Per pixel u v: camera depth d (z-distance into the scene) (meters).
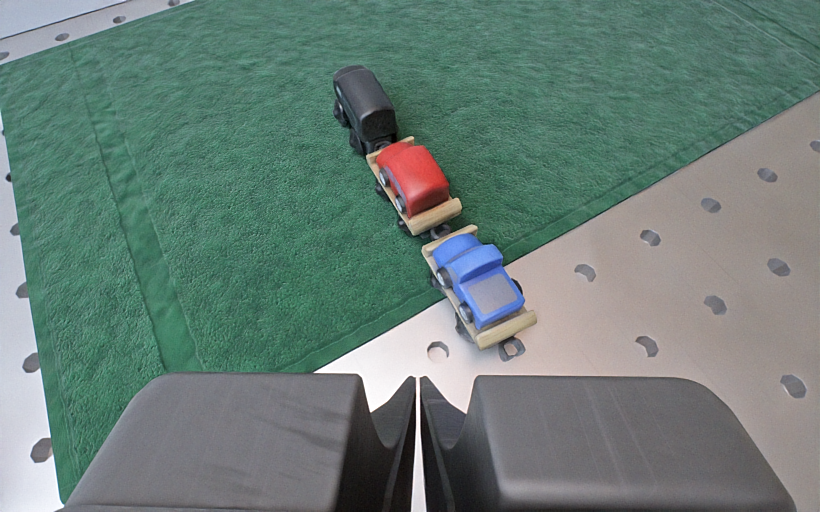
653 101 0.310
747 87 0.314
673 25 0.351
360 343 0.231
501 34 0.353
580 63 0.333
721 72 0.323
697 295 0.242
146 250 0.264
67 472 0.205
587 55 0.337
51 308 0.247
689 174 0.283
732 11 0.357
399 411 0.096
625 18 0.358
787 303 0.238
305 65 0.343
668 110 0.306
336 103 0.295
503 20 0.362
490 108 0.313
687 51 0.335
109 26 0.383
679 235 0.261
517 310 0.204
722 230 0.262
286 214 0.273
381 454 0.051
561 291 0.246
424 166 0.226
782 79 0.317
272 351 0.231
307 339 0.233
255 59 0.348
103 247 0.266
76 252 0.265
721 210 0.269
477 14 0.367
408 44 0.351
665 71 0.325
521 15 0.364
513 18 0.363
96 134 0.313
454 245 0.213
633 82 0.321
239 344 0.233
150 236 0.269
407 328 0.239
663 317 0.237
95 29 0.382
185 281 0.253
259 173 0.290
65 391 0.224
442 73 0.333
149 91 0.334
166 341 0.235
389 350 0.233
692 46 0.338
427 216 0.233
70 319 0.244
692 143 0.290
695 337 0.231
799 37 0.339
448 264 0.203
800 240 0.257
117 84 0.339
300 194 0.281
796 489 0.196
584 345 0.231
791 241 0.257
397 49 0.348
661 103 0.309
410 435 0.100
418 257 0.255
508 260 0.252
